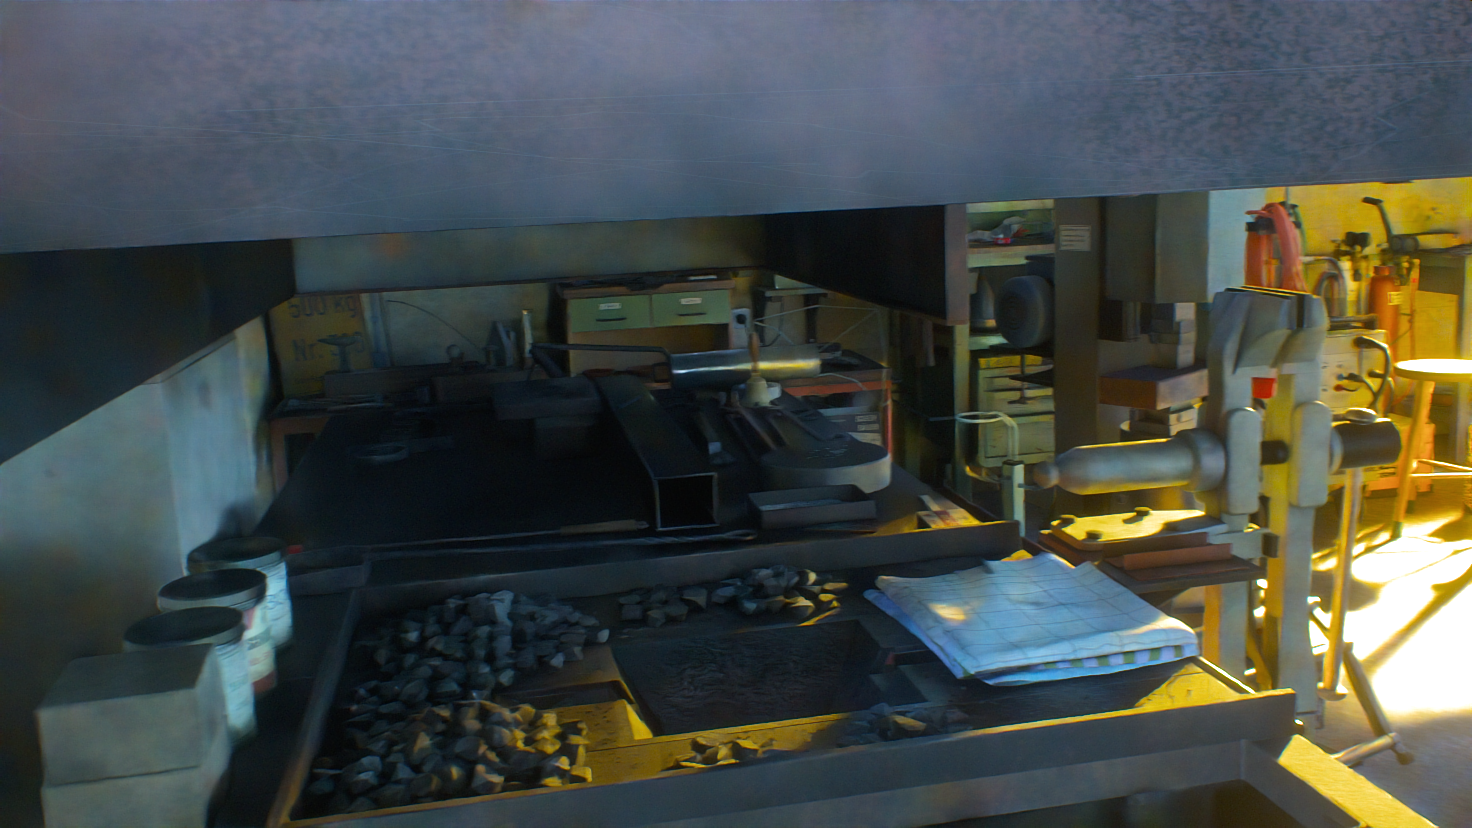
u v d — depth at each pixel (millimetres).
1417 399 4207
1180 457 1738
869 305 5111
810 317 5057
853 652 1409
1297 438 1759
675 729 1367
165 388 1730
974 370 4508
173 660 1046
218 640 1139
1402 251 5369
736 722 1379
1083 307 2816
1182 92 804
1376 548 4150
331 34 700
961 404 4551
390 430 2609
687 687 1384
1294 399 1767
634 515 1928
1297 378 1762
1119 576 1599
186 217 701
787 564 1603
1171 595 1638
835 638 1427
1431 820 2466
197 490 1862
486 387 4205
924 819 1043
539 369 4242
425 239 2906
